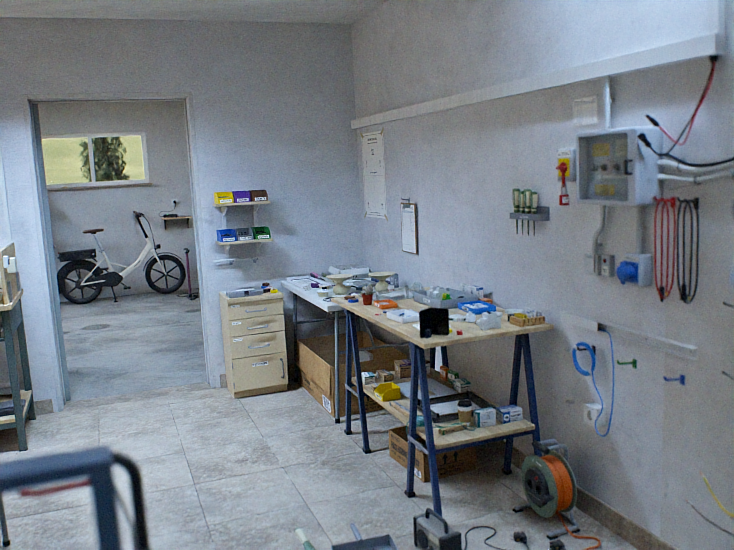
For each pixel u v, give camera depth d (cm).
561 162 275.6
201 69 468.0
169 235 937.8
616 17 250.3
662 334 244.9
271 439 396.9
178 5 420.5
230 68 474.8
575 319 286.7
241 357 466.1
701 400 230.8
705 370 228.0
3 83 426.5
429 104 388.5
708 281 223.4
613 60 248.3
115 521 105.6
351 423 416.3
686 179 224.7
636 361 258.5
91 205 897.8
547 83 286.0
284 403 458.4
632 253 251.5
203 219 480.8
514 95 314.1
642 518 263.3
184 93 466.0
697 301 228.5
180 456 378.2
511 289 335.5
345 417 426.9
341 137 509.1
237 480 345.1
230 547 282.3
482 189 351.8
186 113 480.3
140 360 585.2
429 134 401.5
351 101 508.4
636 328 257.0
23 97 431.5
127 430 421.4
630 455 266.6
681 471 242.2
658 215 241.1
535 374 323.1
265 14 457.3
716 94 213.0
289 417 431.6
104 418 444.7
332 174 510.1
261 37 479.6
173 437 406.7
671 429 244.9
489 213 347.8
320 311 519.8
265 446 387.0
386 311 340.0
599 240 271.8
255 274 498.7
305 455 372.1
